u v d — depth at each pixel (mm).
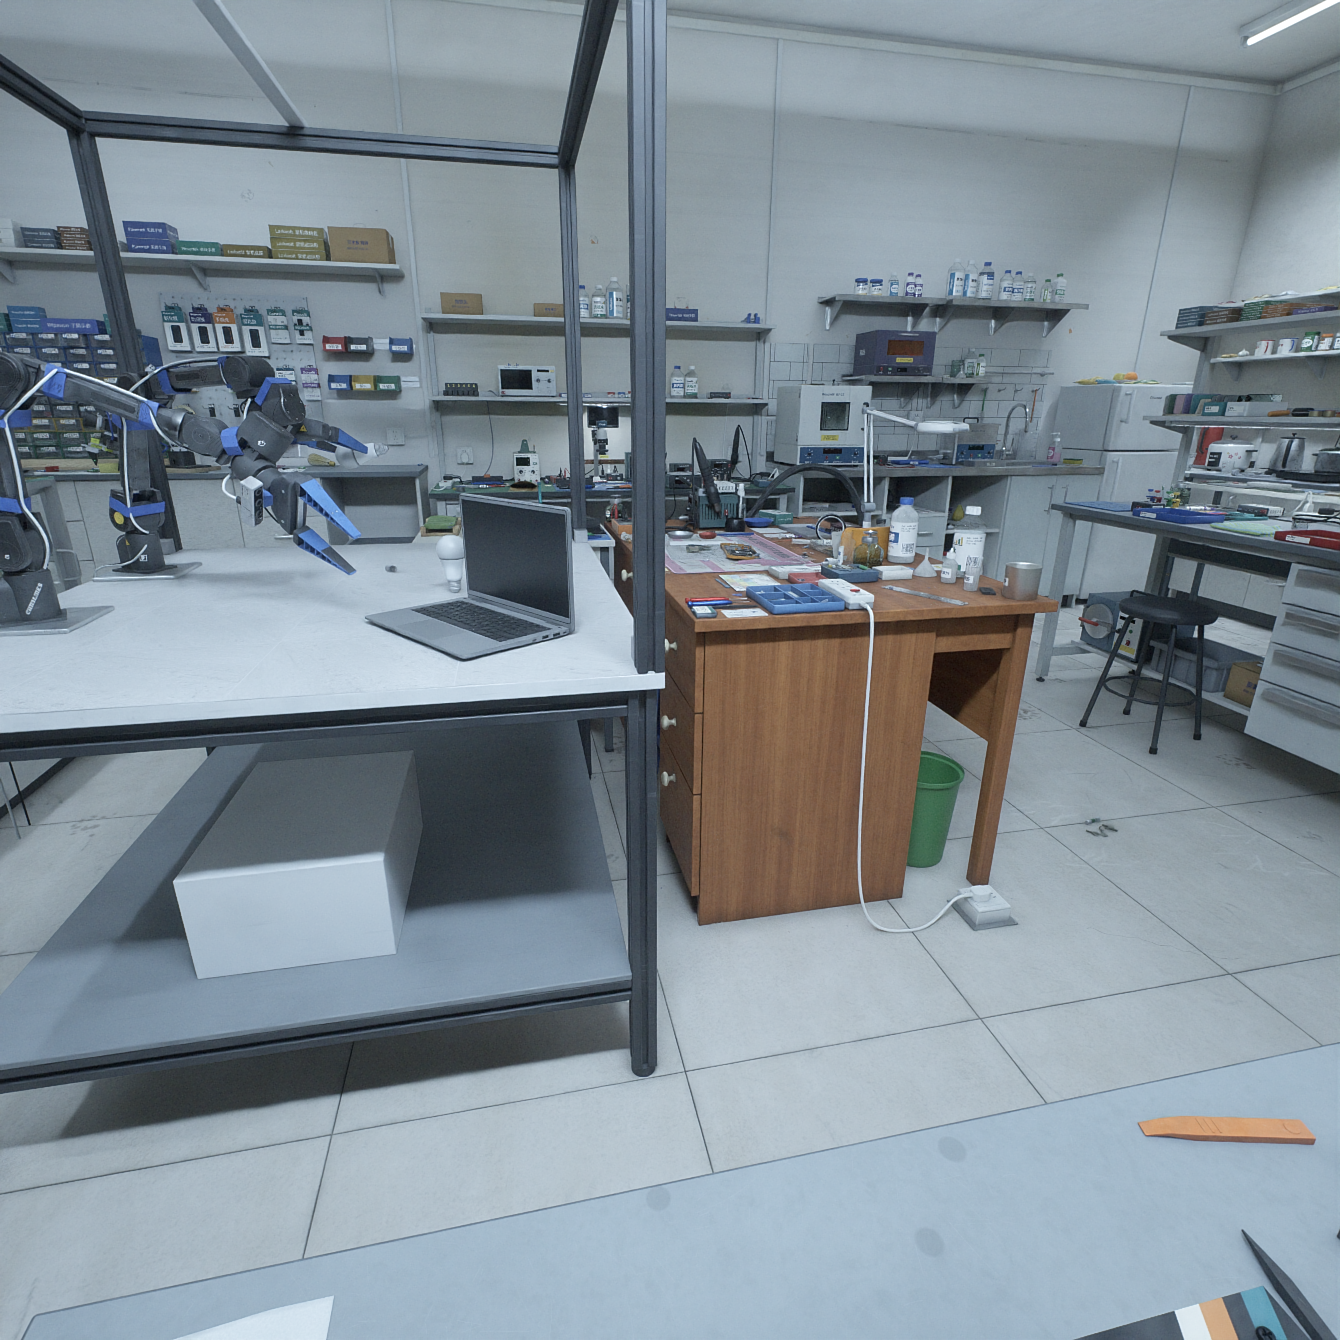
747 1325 306
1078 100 4178
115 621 1317
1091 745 2685
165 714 955
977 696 1832
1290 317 2469
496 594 1386
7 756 942
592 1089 1312
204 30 3299
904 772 1711
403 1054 1381
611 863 1967
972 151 4146
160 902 1430
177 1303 312
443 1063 1362
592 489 3694
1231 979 1577
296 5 3337
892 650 1599
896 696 1639
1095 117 4227
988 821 1813
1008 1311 311
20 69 1427
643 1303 313
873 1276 324
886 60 3909
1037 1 3545
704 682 1529
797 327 4254
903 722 1666
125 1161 1181
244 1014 1167
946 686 1962
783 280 4155
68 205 3394
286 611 1389
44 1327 304
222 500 3508
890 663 1608
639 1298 315
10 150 3291
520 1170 1171
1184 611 2525
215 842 1279
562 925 1373
